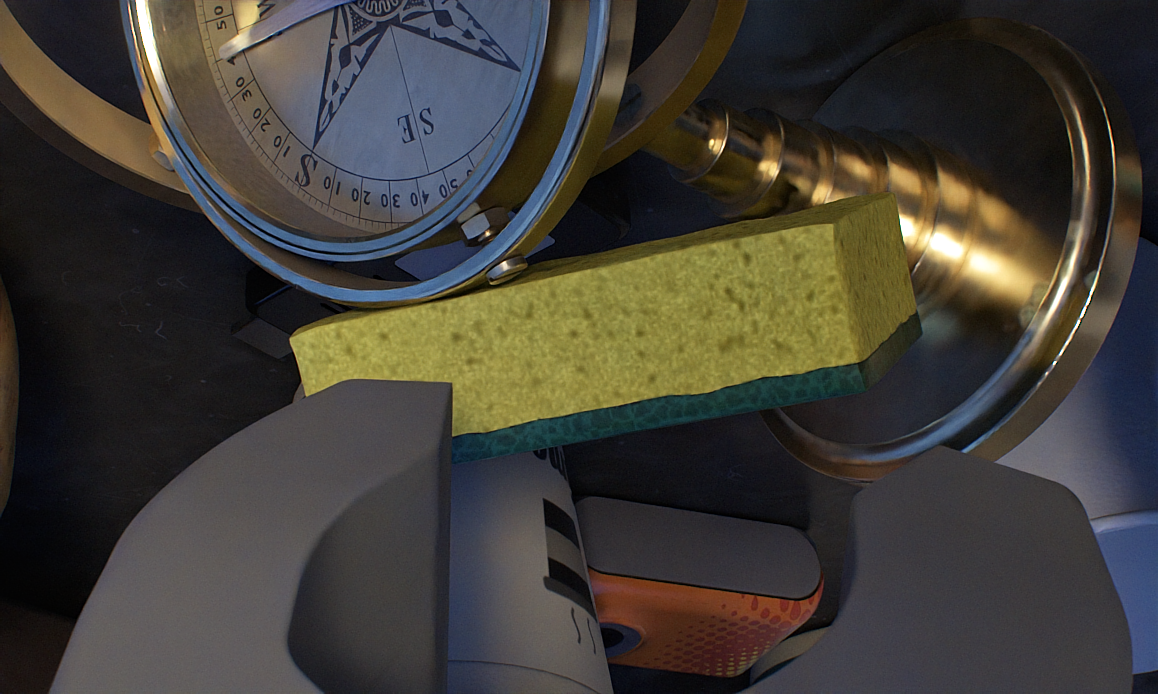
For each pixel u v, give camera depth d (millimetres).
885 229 301
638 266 271
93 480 485
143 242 405
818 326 264
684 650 526
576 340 276
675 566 506
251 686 157
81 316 426
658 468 498
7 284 415
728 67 371
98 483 487
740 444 491
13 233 400
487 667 389
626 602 499
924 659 165
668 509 514
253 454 196
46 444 470
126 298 422
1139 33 370
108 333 432
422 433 205
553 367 278
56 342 434
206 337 436
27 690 497
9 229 399
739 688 620
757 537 521
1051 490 208
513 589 403
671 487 507
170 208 396
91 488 489
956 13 362
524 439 279
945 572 181
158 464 481
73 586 532
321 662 184
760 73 373
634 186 400
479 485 416
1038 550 190
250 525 179
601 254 318
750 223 305
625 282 272
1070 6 363
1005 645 168
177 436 470
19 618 504
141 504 497
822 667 162
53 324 428
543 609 405
